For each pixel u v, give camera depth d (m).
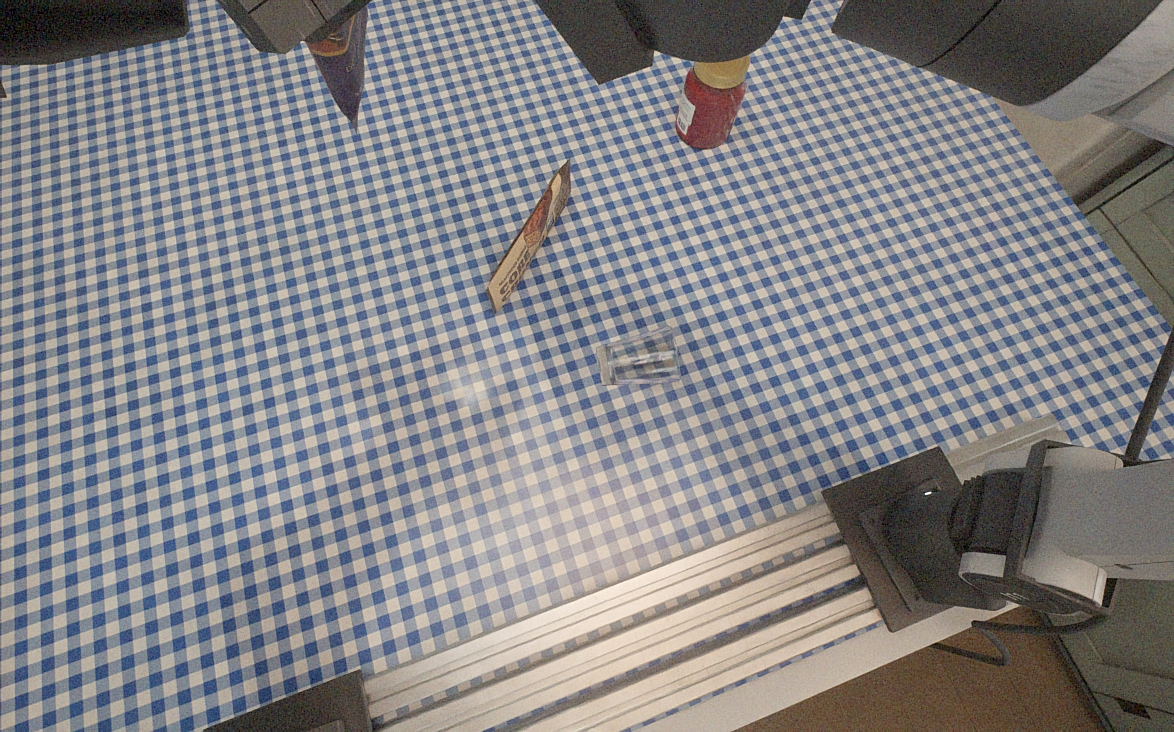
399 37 0.720
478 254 0.610
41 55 0.180
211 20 0.726
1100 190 0.925
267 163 0.649
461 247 0.613
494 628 0.473
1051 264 0.615
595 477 0.529
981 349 0.579
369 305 0.588
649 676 0.446
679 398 0.556
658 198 0.639
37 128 0.663
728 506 0.521
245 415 0.545
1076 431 0.550
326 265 0.604
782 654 0.451
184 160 0.649
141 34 0.207
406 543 0.506
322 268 0.602
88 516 0.511
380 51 0.711
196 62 0.701
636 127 0.674
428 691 0.439
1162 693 1.021
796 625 0.459
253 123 0.669
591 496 0.522
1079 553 0.296
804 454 0.538
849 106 0.689
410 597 0.491
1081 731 1.242
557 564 0.501
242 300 0.588
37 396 0.549
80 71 0.694
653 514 0.517
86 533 0.506
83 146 0.654
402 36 0.720
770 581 0.470
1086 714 1.253
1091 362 0.575
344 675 0.438
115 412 0.545
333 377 0.560
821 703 1.254
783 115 0.683
